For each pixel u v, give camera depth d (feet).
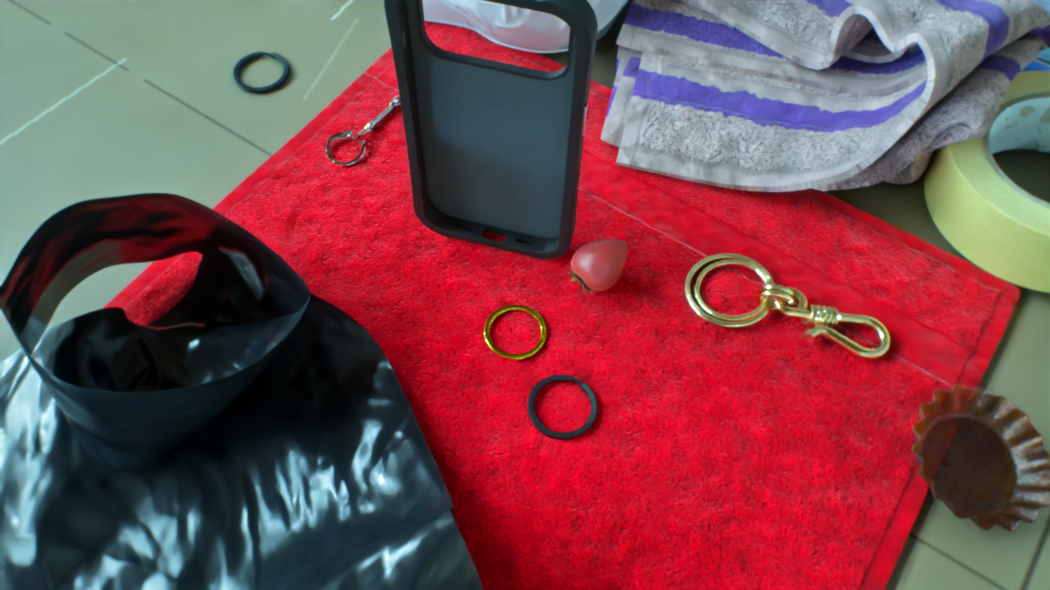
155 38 1.770
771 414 1.339
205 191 1.573
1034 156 1.616
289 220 1.524
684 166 1.559
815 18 1.645
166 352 1.322
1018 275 1.435
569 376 1.361
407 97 1.244
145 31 1.780
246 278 1.425
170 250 1.443
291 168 1.584
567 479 1.285
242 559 1.209
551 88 1.196
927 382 1.367
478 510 1.261
